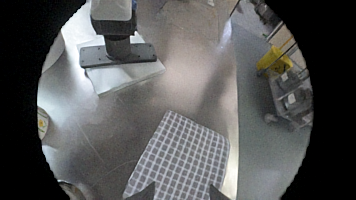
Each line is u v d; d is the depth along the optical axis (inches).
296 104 51.29
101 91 10.23
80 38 12.77
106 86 10.55
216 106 13.64
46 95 9.16
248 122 58.14
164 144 7.72
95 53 11.26
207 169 7.70
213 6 27.47
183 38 17.54
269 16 134.58
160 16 18.76
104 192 7.72
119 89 11.40
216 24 22.83
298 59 112.70
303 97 47.78
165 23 18.16
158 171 7.14
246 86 69.65
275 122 64.04
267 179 47.61
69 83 10.27
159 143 7.65
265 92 72.98
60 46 10.71
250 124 57.97
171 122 8.48
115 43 9.81
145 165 7.10
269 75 65.78
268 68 68.55
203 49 17.64
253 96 67.64
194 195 7.00
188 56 16.03
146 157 7.29
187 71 14.77
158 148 7.57
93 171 8.09
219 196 3.79
